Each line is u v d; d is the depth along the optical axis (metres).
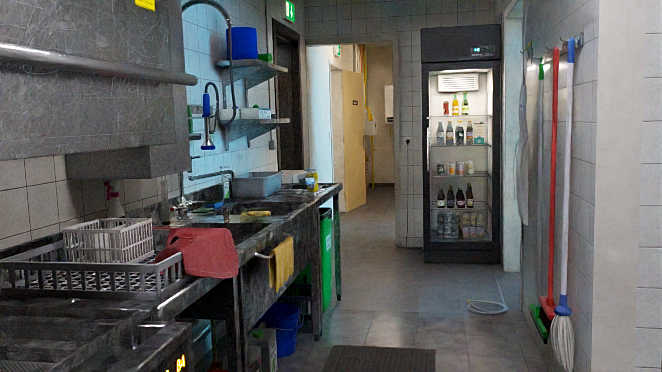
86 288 1.590
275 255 2.278
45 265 1.599
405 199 5.970
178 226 2.675
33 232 1.949
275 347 3.076
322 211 4.247
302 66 5.846
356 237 6.575
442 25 5.698
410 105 5.848
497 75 4.988
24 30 0.877
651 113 2.014
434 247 5.267
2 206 1.812
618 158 2.052
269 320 3.234
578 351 2.352
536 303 3.146
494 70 4.988
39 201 1.980
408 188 5.951
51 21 0.938
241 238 2.728
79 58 0.903
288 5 5.147
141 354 1.240
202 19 3.367
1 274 1.642
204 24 3.396
